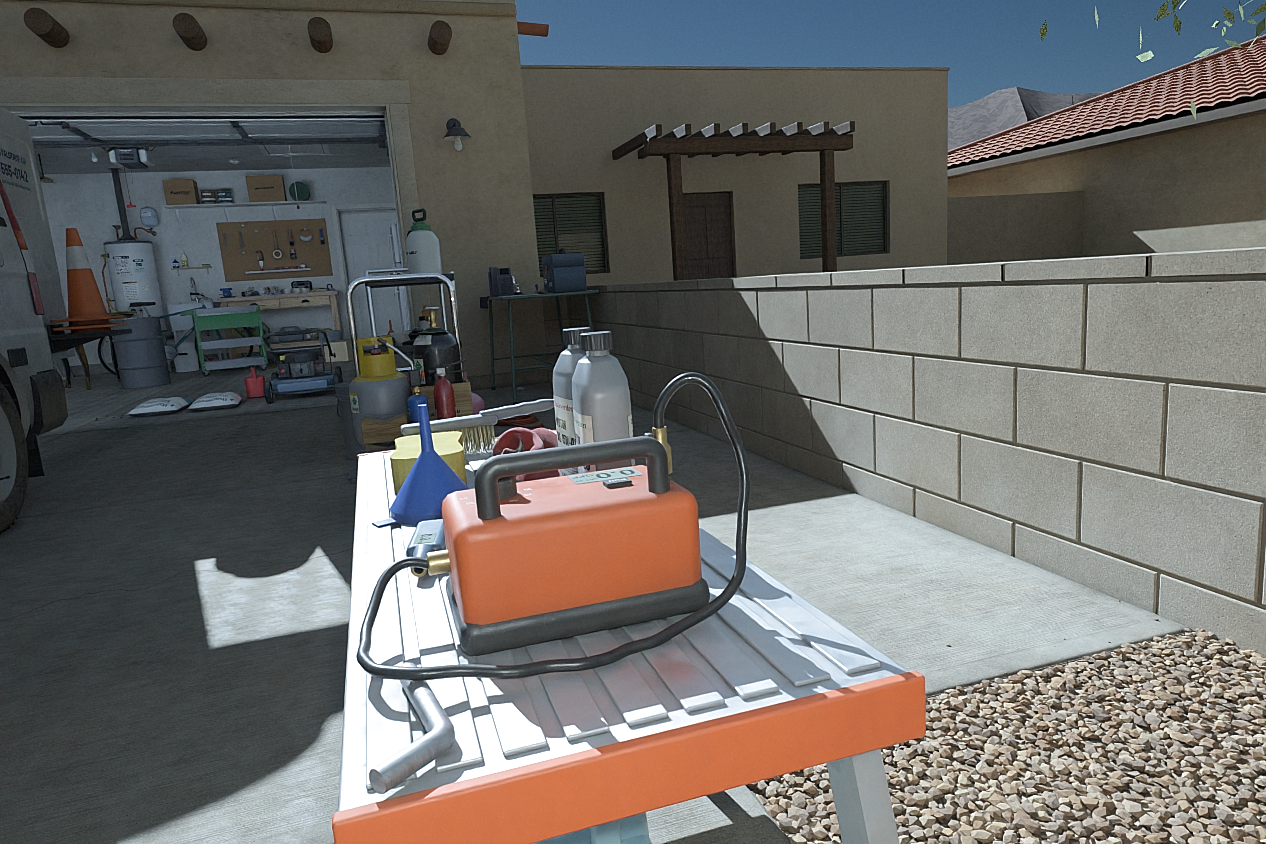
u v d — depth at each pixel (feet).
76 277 13.536
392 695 1.895
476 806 1.540
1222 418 5.121
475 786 1.539
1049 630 5.566
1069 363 6.183
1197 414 5.272
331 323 38.823
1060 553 6.496
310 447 14.543
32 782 4.632
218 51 18.300
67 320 13.379
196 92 18.271
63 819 4.270
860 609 6.107
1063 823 3.684
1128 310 5.653
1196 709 4.508
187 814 4.227
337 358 34.162
